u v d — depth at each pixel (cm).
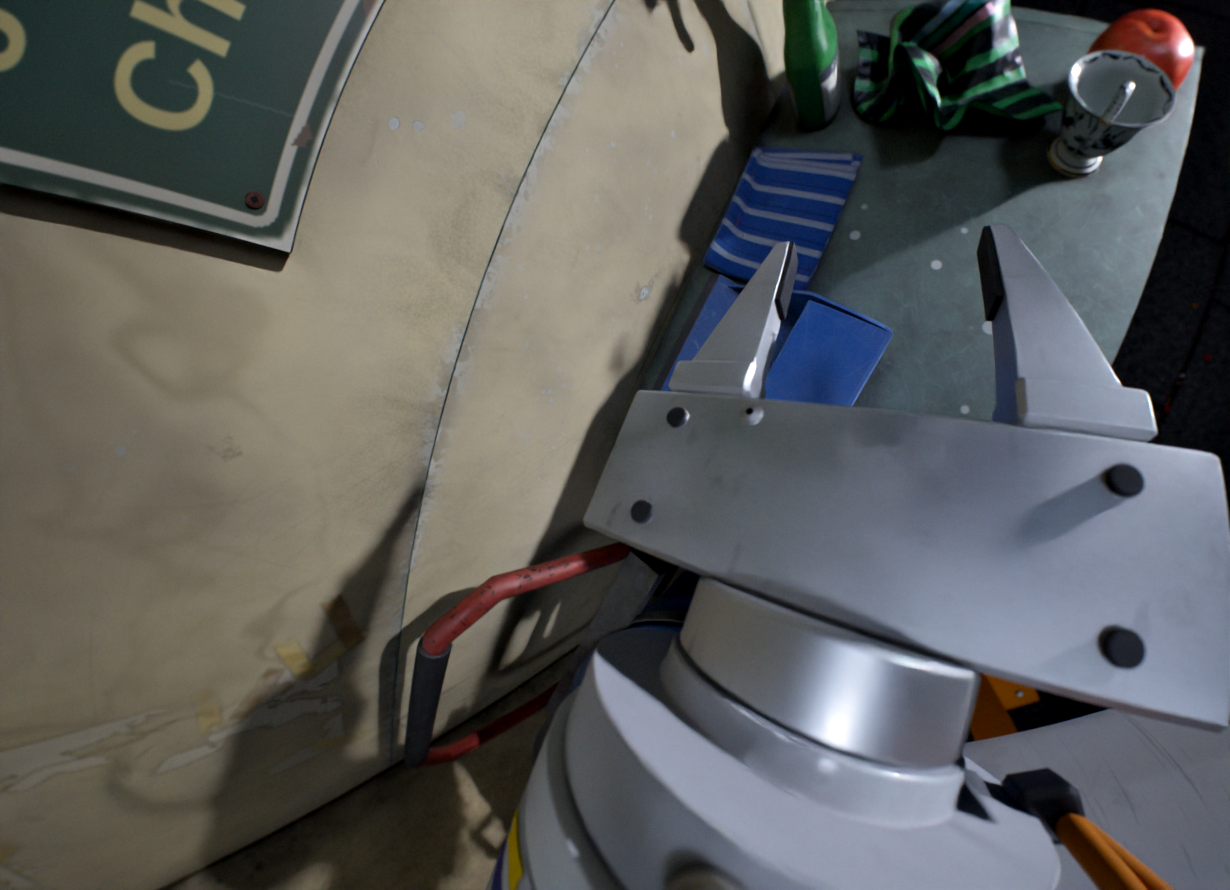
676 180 29.4
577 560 35.4
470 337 22.7
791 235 31.9
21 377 5.1
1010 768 7.5
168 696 13.2
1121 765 5.2
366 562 24.0
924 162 25.1
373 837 30.6
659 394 9.8
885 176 27.1
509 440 30.7
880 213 27.7
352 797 33.6
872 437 6.3
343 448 19.0
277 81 7.8
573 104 18.6
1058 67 16.9
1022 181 20.7
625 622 42.1
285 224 10.9
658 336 41.0
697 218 34.7
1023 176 20.6
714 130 29.1
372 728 33.2
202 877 15.9
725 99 27.6
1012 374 6.2
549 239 23.3
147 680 11.9
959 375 24.9
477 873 32.5
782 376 25.5
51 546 7.1
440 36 11.5
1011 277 6.7
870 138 27.5
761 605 5.1
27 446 5.8
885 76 25.6
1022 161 20.4
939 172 24.5
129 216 6.6
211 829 17.4
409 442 22.8
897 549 5.3
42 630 6.7
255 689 19.0
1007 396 6.2
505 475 32.6
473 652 43.9
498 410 28.0
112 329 7.6
